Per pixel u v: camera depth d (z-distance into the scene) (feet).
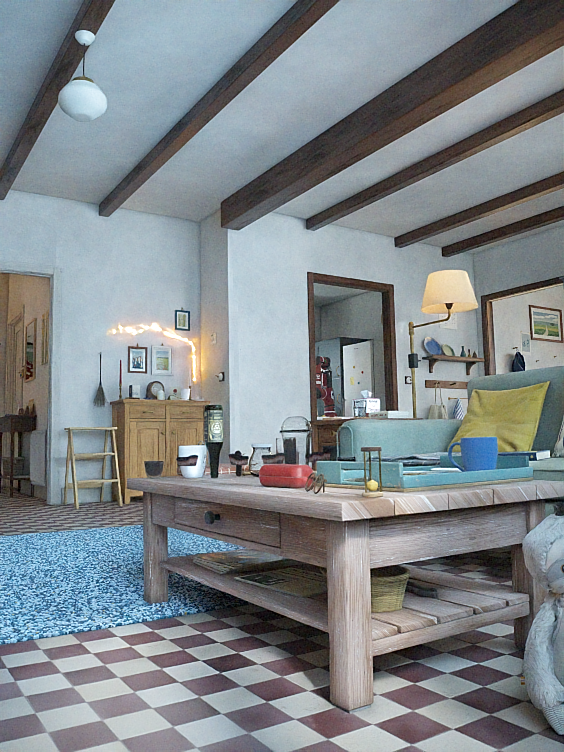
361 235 22.846
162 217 20.915
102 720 3.871
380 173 17.907
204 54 12.152
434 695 4.162
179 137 14.765
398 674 4.566
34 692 4.315
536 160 17.132
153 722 3.835
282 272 20.864
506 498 4.627
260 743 3.543
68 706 4.080
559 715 3.551
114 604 6.623
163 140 15.452
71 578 7.959
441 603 4.775
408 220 21.846
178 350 20.790
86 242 19.477
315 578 5.673
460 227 22.649
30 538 11.426
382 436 9.924
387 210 20.853
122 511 16.141
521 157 16.942
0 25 11.050
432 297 11.367
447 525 4.527
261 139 15.737
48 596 7.010
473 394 10.619
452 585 5.350
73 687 4.414
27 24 11.060
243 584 5.585
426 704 4.022
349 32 11.558
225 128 15.133
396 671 4.628
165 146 15.326
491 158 16.997
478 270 25.702
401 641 4.214
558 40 10.484
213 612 6.376
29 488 21.900
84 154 16.295
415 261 24.179
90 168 17.148
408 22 11.283
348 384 30.045
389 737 3.580
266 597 5.096
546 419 9.632
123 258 20.069
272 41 11.280
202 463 6.846
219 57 12.263
